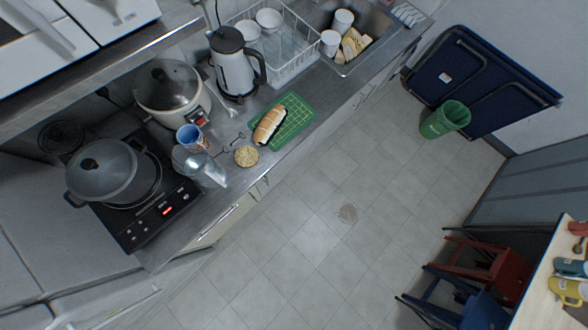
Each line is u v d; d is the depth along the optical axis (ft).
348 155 5.664
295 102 2.749
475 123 5.701
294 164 4.451
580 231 2.849
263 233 4.861
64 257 1.575
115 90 2.293
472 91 5.223
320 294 4.592
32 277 1.304
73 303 1.380
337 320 4.473
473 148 6.107
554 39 3.953
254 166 2.446
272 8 3.081
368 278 4.782
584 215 3.305
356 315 4.535
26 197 1.703
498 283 3.583
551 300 2.718
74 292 1.446
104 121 2.440
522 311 2.644
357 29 3.913
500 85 4.728
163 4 1.149
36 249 1.452
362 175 5.527
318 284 4.648
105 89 2.058
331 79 2.929
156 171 2.137
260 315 4.370
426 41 5.546
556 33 3.888
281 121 2.486
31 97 0.920
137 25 1.012
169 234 2.145
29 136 2.018
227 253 4.664
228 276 4.530
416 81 6.108
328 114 2.753
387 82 6.544
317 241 4.920
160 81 2.026
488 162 6.011
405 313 4.636
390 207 5.336
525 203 4.337
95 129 2.401
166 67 2.100
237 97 2.646
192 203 2.146
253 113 2.654
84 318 1.553
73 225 1.877
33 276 1.324
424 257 5.040
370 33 3.787
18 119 0.895
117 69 1.036
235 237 4.779
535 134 5.195
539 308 2.674
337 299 4.594
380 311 4.602
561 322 2.648
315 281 4.660
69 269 1.535
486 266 4.827
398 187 5.520
